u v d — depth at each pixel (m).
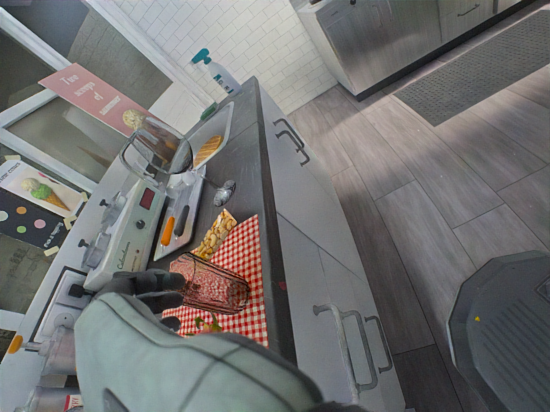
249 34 1.715
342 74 1.604
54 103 1.815
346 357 0.269
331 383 0.269
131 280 0.135
